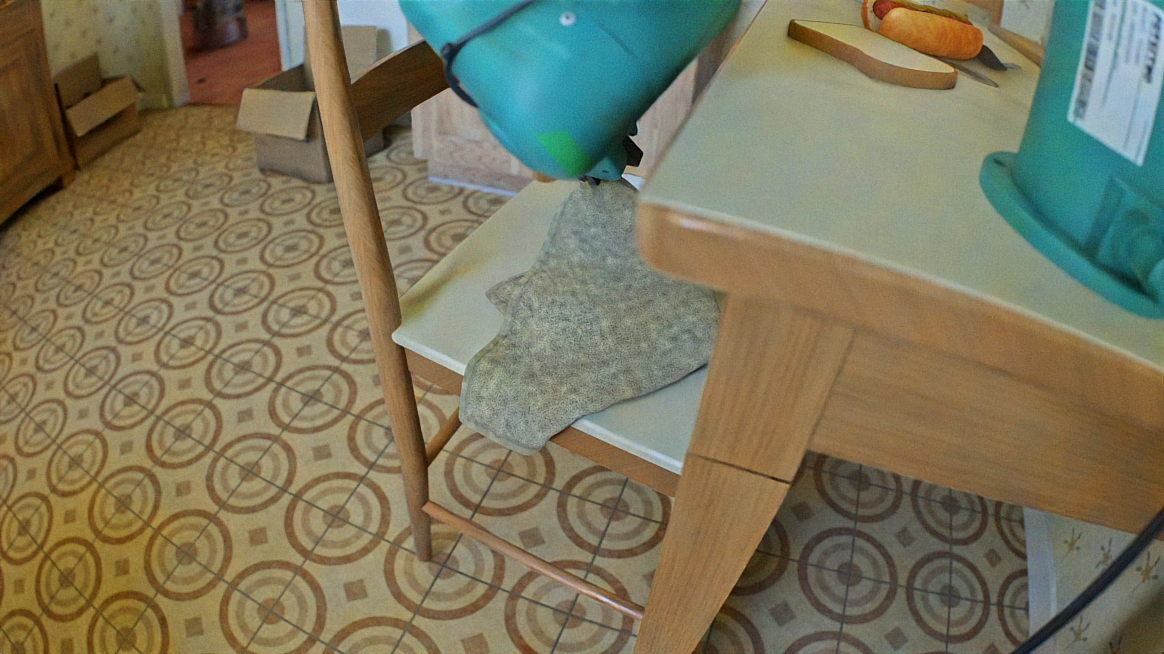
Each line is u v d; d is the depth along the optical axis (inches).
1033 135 7.83
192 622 29.94
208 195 68.96
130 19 86.97
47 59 60.89
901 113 11.68
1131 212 6.06
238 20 131.43
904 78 13.41
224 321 50.79
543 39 9.30
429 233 61.92
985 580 33.71
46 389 42.57
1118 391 6.12
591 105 9.62
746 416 10.89
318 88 17.13
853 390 9.97
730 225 7.40
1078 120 6.55
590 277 23.45
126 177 75.12
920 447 10.11
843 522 38.10
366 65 70.10
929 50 17.66
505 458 41.60
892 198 8.29
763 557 36.27
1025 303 6.53
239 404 43.61
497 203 66.77
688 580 15.03
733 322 9.80
